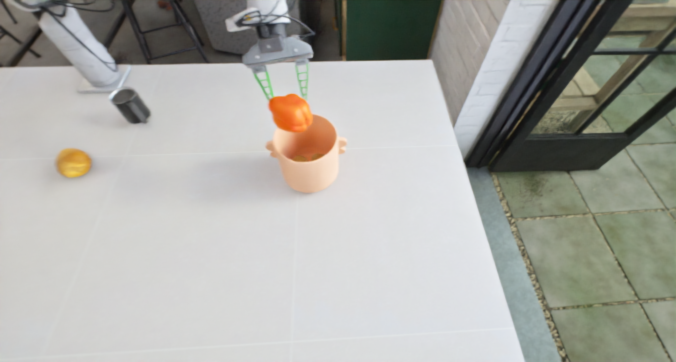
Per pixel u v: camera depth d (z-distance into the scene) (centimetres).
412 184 83.3
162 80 103.3
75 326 63.1
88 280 68.0
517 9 107.2
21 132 90.0
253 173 84.1
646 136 202.0
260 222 76.4
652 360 132.7
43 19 83.7
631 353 134.0
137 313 64.6
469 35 135.5
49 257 70.6
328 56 239.6
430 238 75.1
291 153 84.5
